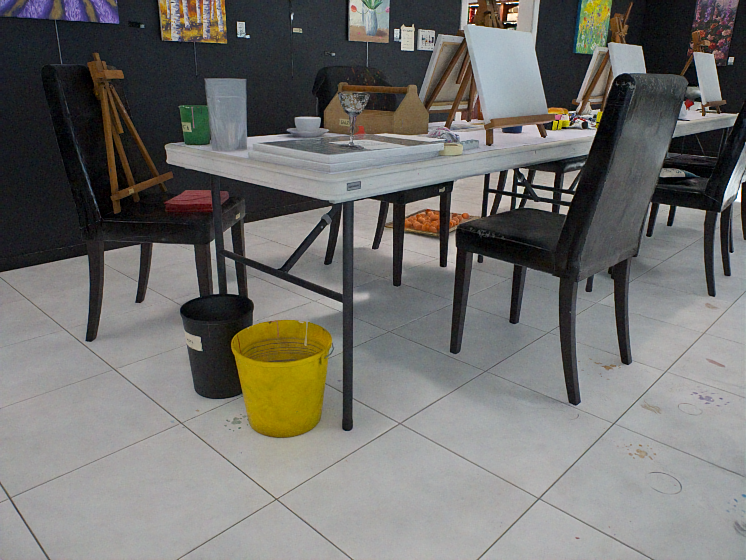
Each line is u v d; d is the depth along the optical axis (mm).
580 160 3608
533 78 2021
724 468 1501
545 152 1934
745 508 1359
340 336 2212
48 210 2929
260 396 1541
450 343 2084
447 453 1543
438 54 2285
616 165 1560
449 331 2271
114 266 2943
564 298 1716
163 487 1398
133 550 1213
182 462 1489
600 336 2249
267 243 3378
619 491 1411
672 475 1470
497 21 1927
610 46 2632
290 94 3832
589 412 1741
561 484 1432
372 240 3478
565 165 3475
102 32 2908
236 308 1875
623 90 1473
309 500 1365
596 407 1768
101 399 1764
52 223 2958
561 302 1726
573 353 1750
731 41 6986
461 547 1237
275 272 1696
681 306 2557
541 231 1853
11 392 1792
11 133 2728
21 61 2686
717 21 7004
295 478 1439
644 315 2454
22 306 2435
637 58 2849
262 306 2479
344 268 1471
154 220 1938
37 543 1227
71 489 1385
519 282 2266
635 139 1577
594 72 3294
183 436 1594
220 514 1317
